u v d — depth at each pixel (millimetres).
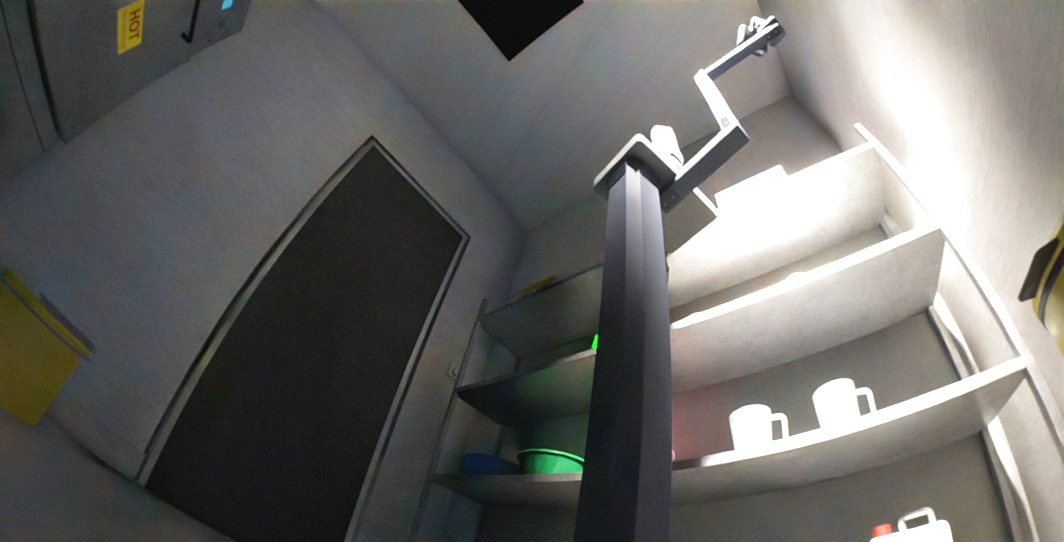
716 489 860
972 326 563
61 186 587
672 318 1522
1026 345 316
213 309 1081
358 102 1962
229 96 1261
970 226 496
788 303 868
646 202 616
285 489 1116
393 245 1942
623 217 591
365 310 1692
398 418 1659
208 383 996
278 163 1456
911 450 582
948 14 318
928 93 498
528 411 1619
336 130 1788
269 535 993
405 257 1989
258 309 1247
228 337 1110
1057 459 237
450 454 1830
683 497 948
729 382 1169
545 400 1505
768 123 1785
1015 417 385
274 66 1498
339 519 1248
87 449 544
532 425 1698
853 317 845
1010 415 405
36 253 498
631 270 505
